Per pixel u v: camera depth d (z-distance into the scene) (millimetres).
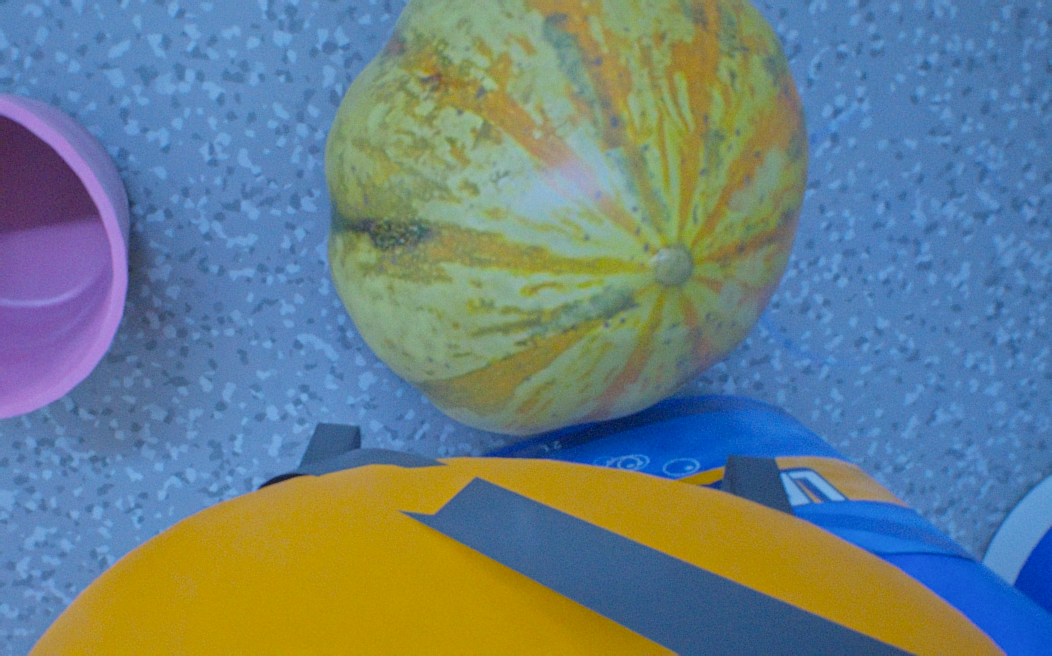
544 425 182
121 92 214
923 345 264
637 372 170
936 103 238
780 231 171
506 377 169
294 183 226
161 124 218
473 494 58
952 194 248
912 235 251
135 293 232
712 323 169
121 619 56
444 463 64
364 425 252
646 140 153
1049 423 279
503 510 55
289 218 229
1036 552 274
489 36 160
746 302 172
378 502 59
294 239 231
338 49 216
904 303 258
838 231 248
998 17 232
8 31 207
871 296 256
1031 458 283
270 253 232
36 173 216
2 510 249
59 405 240
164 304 233
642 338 163
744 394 263
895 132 240
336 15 213
